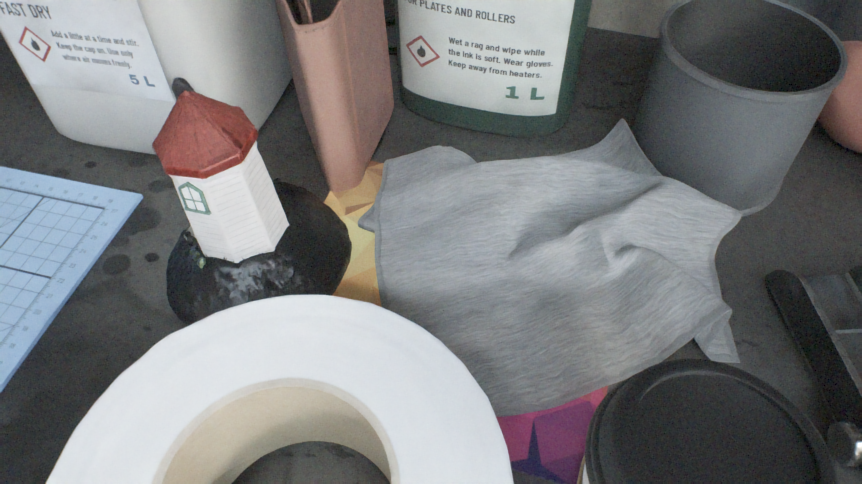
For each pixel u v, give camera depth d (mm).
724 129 316
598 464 168
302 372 235
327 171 355
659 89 335
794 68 356
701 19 361
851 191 373
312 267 311
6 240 344
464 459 211
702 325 292
